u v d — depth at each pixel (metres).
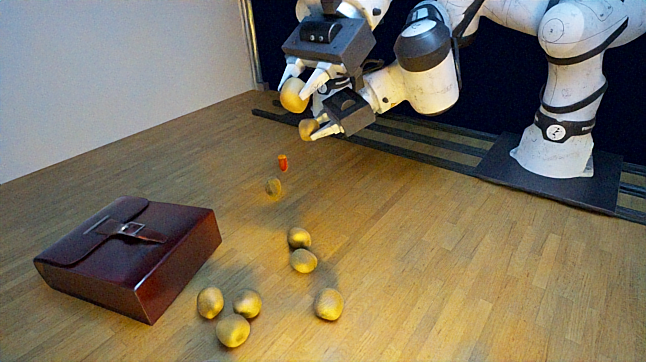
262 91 1.611
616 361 0.495
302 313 0.590
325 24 0.503
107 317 0.604
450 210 0.802
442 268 0.657
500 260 0.666
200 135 1.232
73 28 1.041
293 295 0.622
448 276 0.640
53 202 0.919
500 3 0.850
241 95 1.582
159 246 0.606
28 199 0.938
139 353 0.544
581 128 0.783
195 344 0.552
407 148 1.067
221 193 0.912
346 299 0.609
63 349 0.557
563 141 0.805
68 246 0.618
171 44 1.285
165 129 1.295
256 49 1.548
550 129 0.809
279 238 0.752
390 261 0.679
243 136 1.206
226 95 1.544
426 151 1.045
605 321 0.547
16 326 0.598
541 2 0.773
